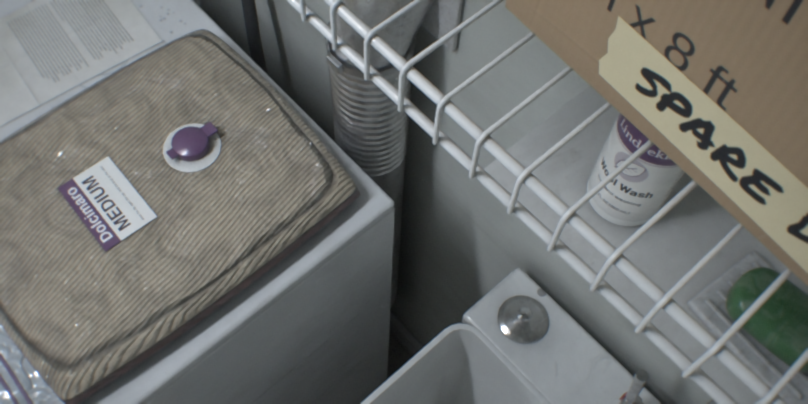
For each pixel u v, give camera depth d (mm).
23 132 1020
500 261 1220
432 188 1255
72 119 1026
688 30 297
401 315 1847
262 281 984
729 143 311
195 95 1048
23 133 1019
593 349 1077
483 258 1265
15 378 892
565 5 347
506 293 1112
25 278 922
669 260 679
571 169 719
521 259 1157
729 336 312
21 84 1115
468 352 1141
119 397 914
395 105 1014
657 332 344
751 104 291
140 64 1073
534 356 1070
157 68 1068
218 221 961
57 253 937
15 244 942
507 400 1132
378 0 874
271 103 1049
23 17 1172
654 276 671
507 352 1072
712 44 291
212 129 1004
